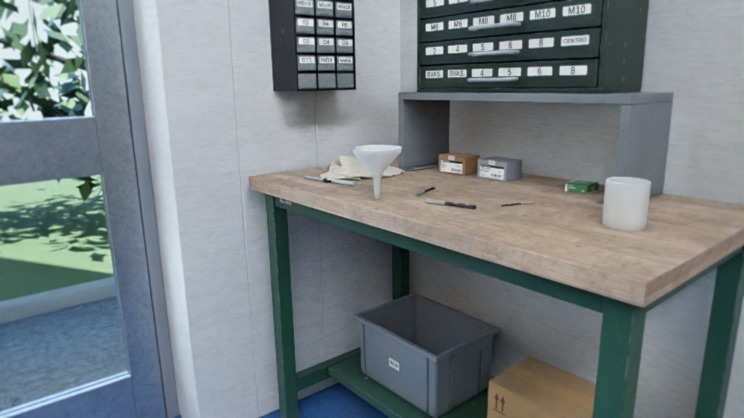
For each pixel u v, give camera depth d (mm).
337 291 2060
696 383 1387
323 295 2020
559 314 1684
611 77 1212
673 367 1428
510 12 1344
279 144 1788
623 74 1245
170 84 1527
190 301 1681
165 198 1664
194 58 1558
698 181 1308
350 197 1344
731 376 1317
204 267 1692
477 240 984
